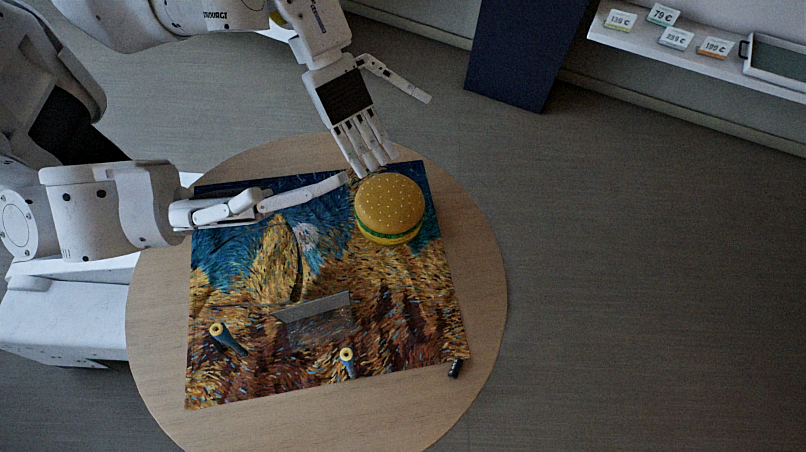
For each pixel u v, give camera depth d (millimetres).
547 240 1705
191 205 444
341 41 601
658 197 1821
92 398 1375
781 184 1881
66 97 776
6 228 491
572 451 1372
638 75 1944
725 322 1588
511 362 1486
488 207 1760
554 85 2083
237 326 735
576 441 1385
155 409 673
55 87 766
